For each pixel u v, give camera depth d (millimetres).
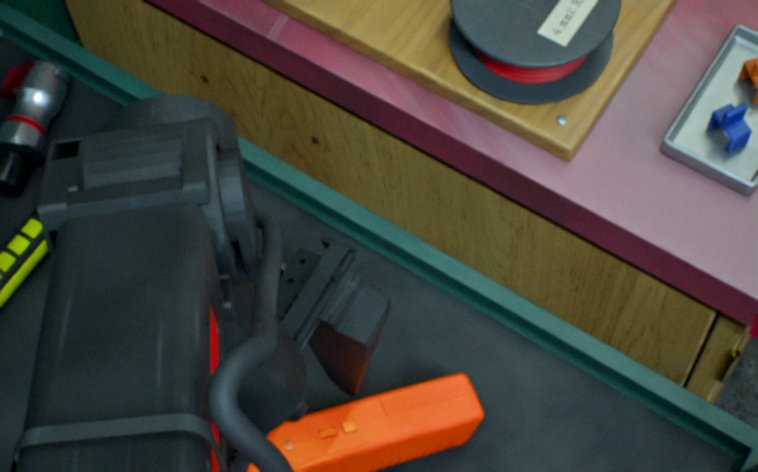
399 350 786
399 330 792
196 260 417
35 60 897
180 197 442
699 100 778
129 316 391
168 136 471
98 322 390
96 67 874
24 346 796
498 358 781
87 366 373
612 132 774
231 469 612
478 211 857
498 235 868
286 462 360
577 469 747
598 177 760
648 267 762
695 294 755
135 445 343
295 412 608
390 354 785
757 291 722
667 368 876
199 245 425
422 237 942
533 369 777
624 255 768
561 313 906
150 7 906
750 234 738
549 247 838
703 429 752
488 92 763
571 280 857
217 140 493
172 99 568
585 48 730
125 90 865
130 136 474
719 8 813
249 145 840
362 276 810
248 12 826
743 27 789
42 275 819
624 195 753
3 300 797
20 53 900
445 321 793
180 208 439
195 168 450
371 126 851
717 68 788
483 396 770
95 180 461
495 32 737
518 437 757
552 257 847
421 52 787
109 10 951
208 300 412
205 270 419
